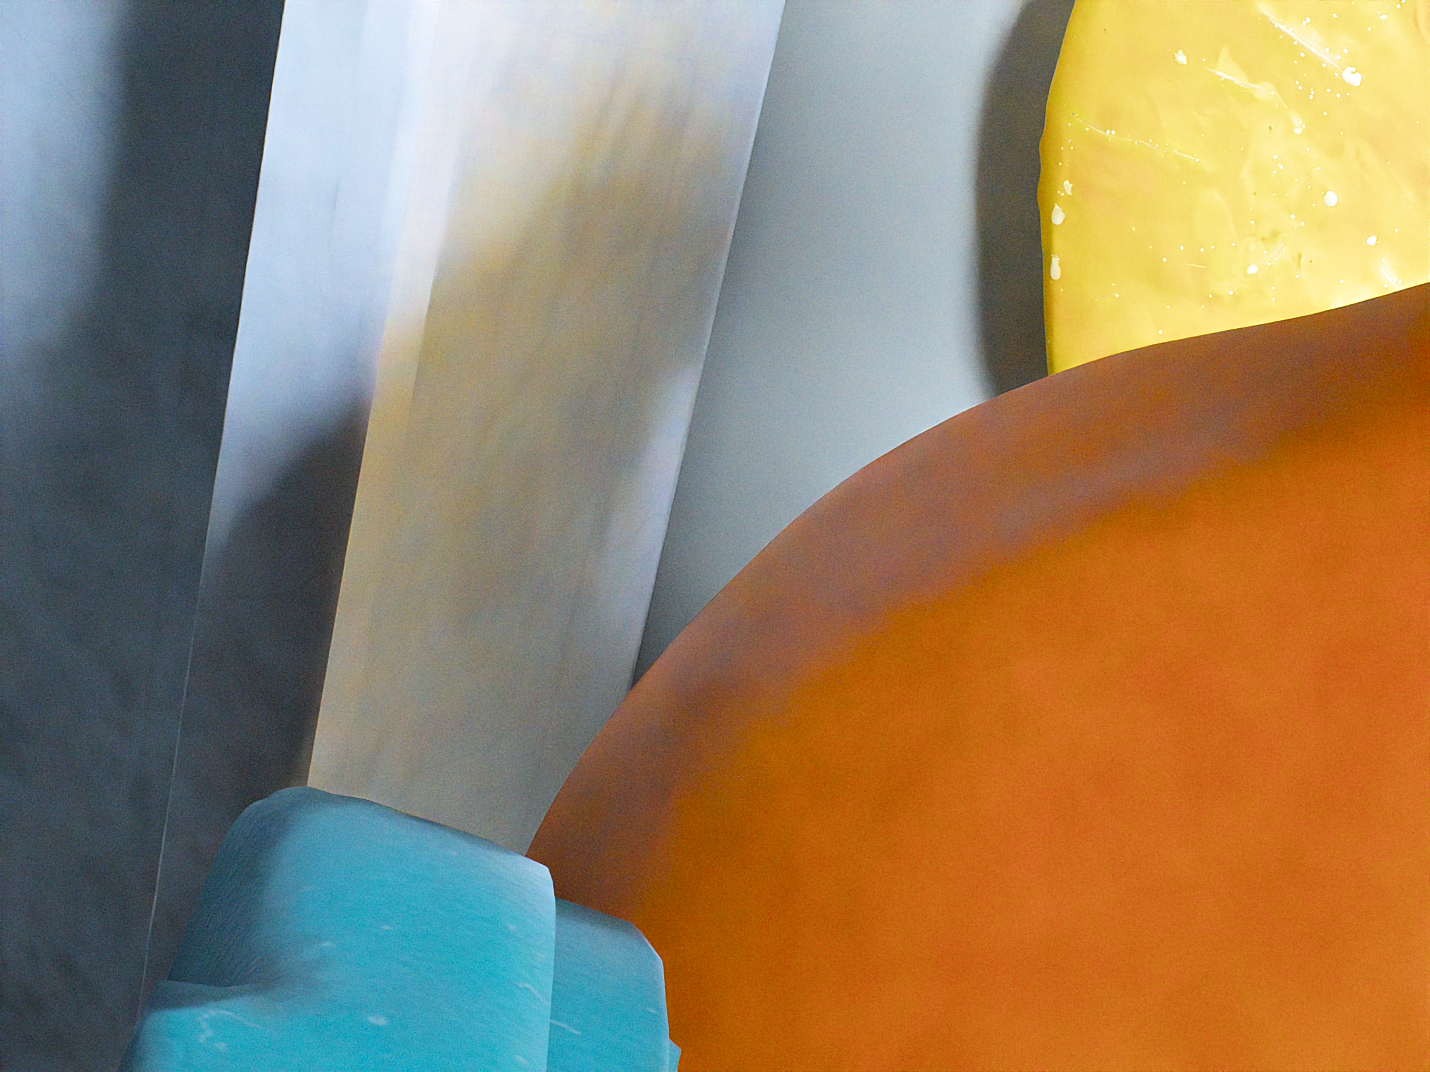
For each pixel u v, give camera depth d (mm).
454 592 227
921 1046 108
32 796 299
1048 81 222
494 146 207
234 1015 93
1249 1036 103
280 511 204
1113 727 109
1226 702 108
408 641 225
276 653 208
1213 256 211
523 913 101
